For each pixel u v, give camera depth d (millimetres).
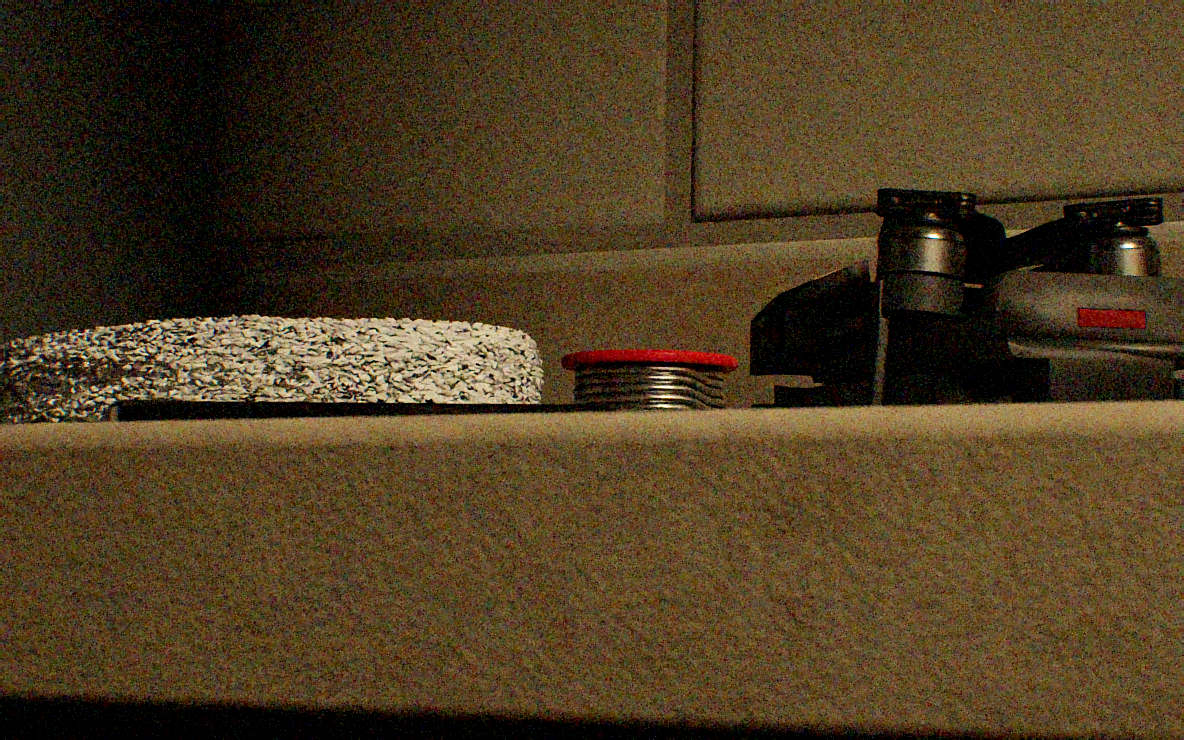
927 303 617
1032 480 267
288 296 1008
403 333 652
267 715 308
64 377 681
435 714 297
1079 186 888
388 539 302
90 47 945
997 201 902
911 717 270
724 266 923
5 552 327
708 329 924
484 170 997
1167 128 875
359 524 304
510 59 996
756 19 949
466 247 1000
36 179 915
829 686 275
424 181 1009
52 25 926
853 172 926
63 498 324
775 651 278
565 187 980
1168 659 259
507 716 293
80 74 939
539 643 291
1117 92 884
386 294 987
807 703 276
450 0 1011
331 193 1029
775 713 277
